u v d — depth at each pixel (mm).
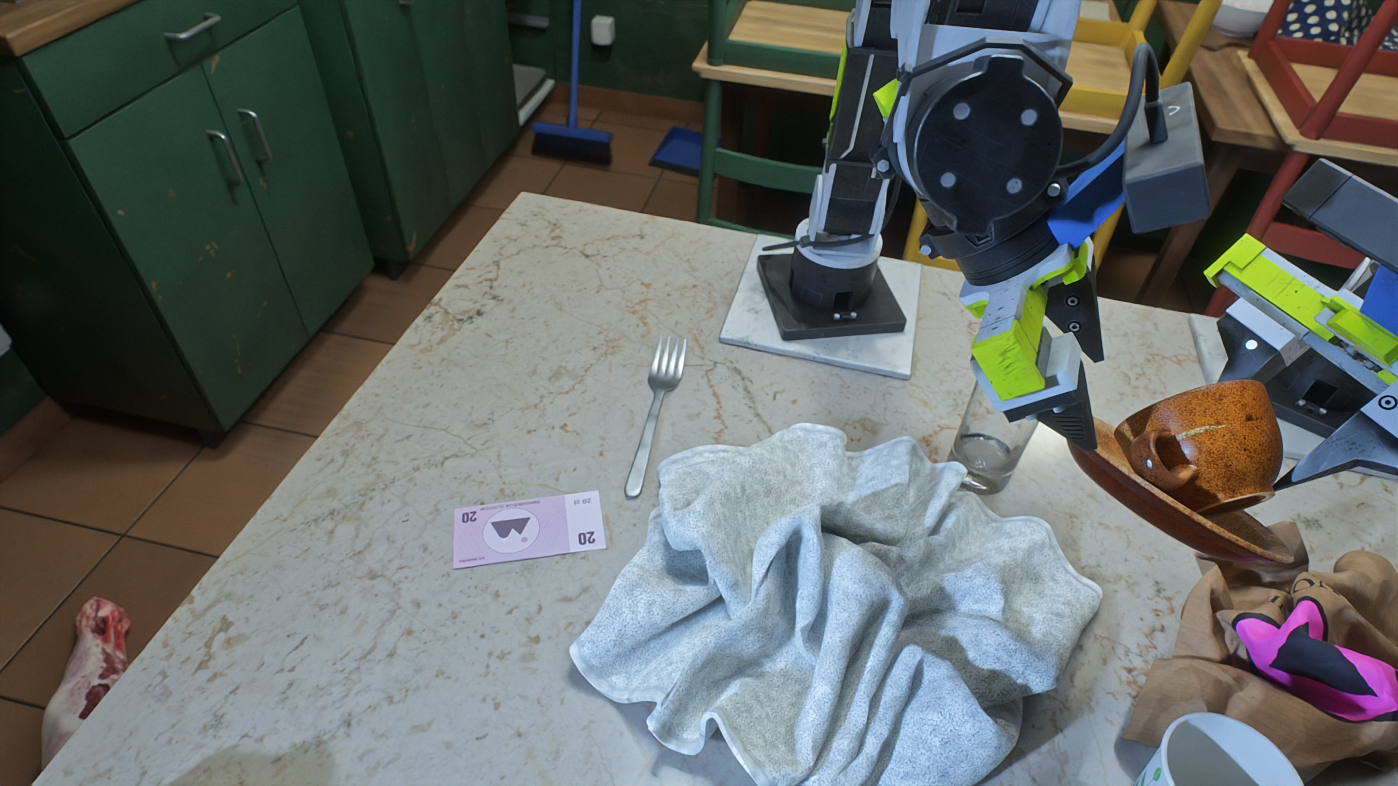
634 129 2911
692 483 676
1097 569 694
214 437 1743
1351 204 391
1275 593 641
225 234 1573
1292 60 1617
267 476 1708
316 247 1858
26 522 1597
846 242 827
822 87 1442
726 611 619
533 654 612
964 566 642
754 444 720
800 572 609
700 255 999
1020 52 361
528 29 2834
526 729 572
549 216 1044
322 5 1690
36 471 1687
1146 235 2425
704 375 844
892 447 743
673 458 741
